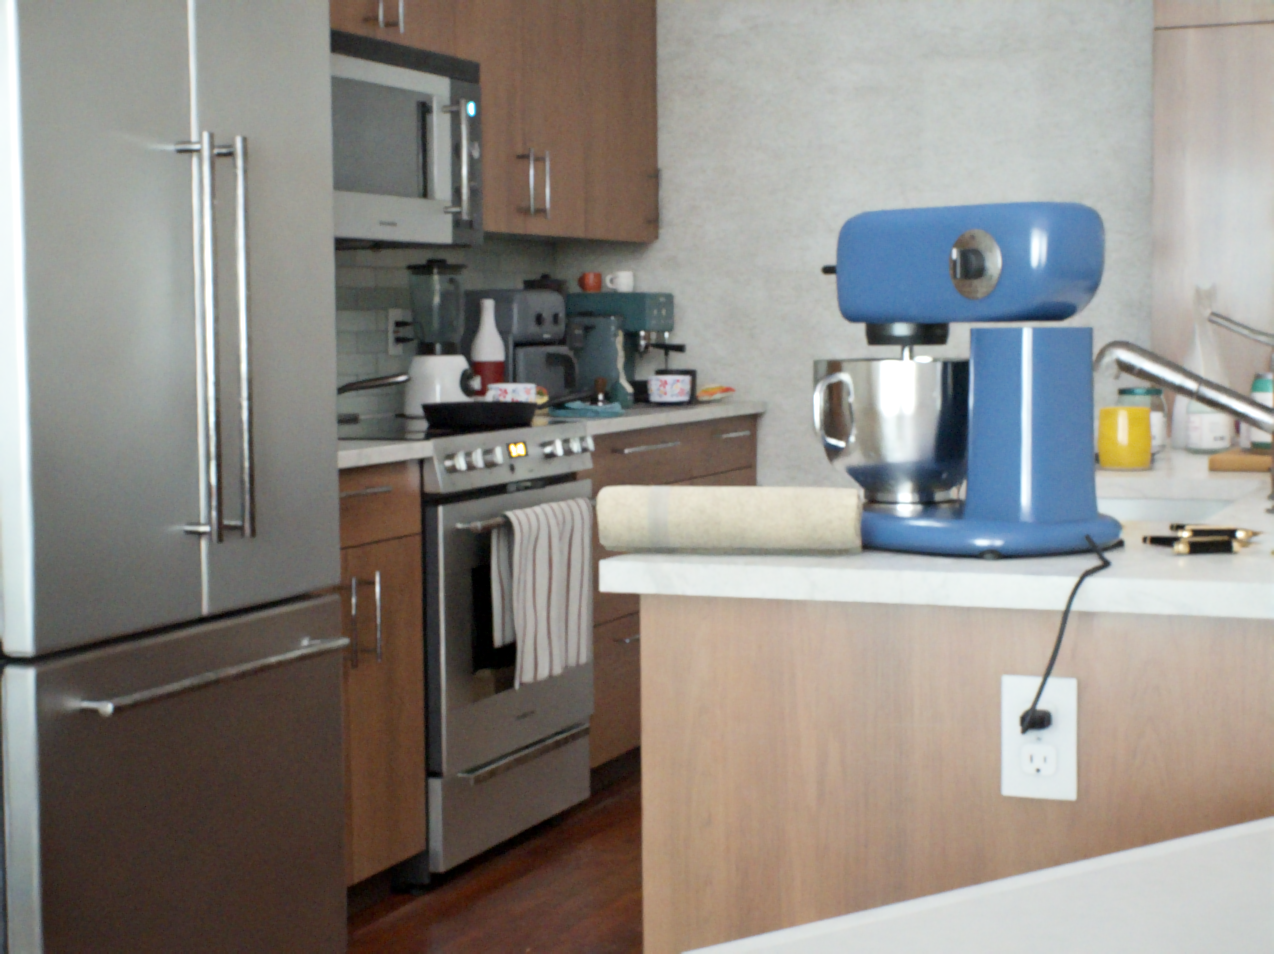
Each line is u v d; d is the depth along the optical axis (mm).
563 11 5732
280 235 3572
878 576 2112
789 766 2190
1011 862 2115
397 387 5625
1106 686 2070
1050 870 1586
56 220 3035
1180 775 2051
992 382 2234
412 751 4407
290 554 3618
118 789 3191
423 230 4889
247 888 3516
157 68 3249
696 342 6368
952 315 2266
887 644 2145
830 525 2220
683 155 6343
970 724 2120
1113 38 5879
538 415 5501
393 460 4253
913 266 2300
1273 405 2843
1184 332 5256
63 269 3051
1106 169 5909
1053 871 1583
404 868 4500
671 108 6347
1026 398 2206
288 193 3593
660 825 2246
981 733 2117
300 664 3654
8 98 2957
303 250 3639
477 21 5273
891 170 6123
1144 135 5867
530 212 5480
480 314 5596
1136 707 2061
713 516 2243
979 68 6015
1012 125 5992
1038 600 2057
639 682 5516
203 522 3388
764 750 2199
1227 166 5194
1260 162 5166
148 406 3242
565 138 5758
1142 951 1384
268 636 3560
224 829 3451
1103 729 2074
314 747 3701
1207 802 2043
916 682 2137
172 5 3282
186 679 3253
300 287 3632
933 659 2129
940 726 2131
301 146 3628
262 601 3545
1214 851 1638
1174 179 5240
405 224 4811
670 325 6309
